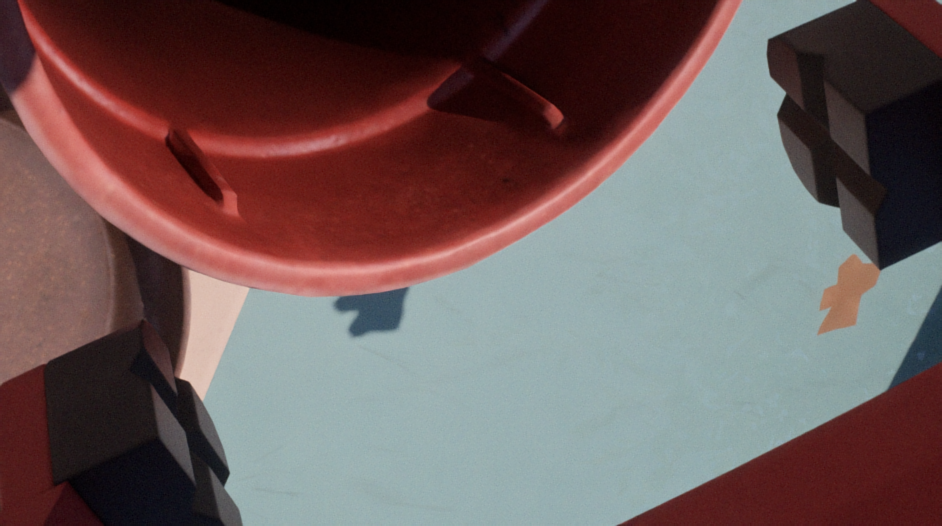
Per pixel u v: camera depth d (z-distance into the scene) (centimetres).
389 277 22.7
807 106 10.7
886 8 10.4
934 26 10.0
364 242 22.8
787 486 6.3
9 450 9.6
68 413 9.7
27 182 34.0
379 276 22.5
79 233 35.9
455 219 23.9
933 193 10.3
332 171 24.7
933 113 9.7
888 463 6.1
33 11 21.6
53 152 17.4
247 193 22.8
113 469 9.3
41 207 34.7
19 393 10.1
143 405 9.5
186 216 20.0
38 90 16.7
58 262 35.9
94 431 9.5
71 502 9.2
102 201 18.3
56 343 37.2
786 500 6.2
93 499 9.4
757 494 6.3
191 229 19.7
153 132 22.7
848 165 10.5
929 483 5.9
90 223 36.0
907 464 6.1
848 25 10.4
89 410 9.7
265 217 22.2
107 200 18.3
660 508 6.5
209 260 20.0
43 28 20.8
